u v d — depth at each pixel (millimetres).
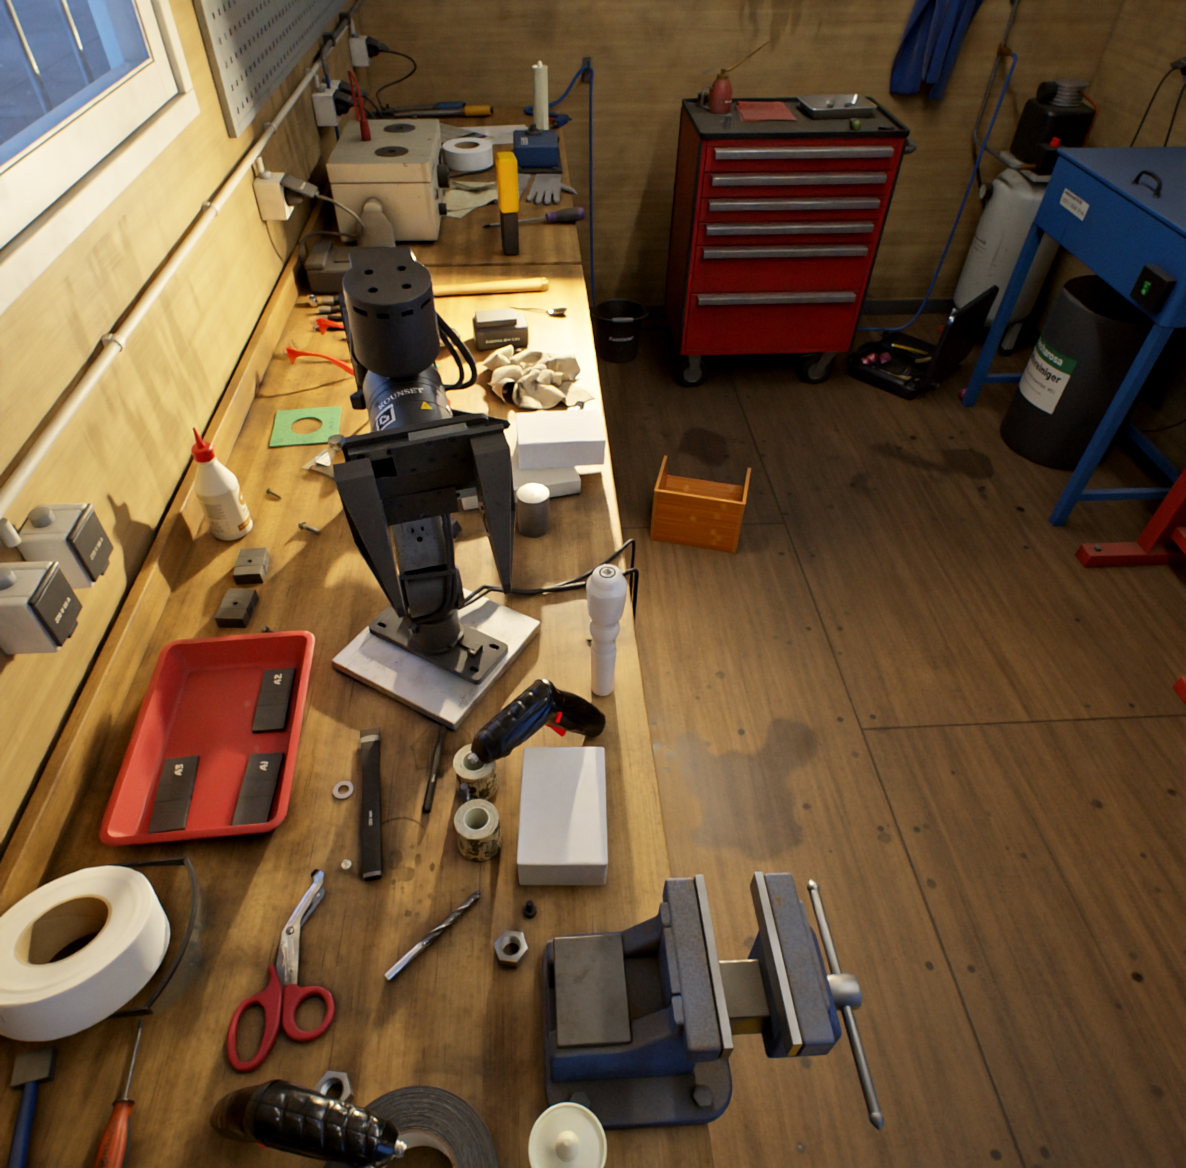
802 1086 1515
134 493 1154
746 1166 1426
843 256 2910
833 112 2737
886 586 2474
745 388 3297
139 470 1170
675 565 2538
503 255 2067
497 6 2864
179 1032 769
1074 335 2634
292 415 1526
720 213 2780
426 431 549
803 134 2608
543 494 1248
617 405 3201
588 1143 521
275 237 1838
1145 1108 1492
